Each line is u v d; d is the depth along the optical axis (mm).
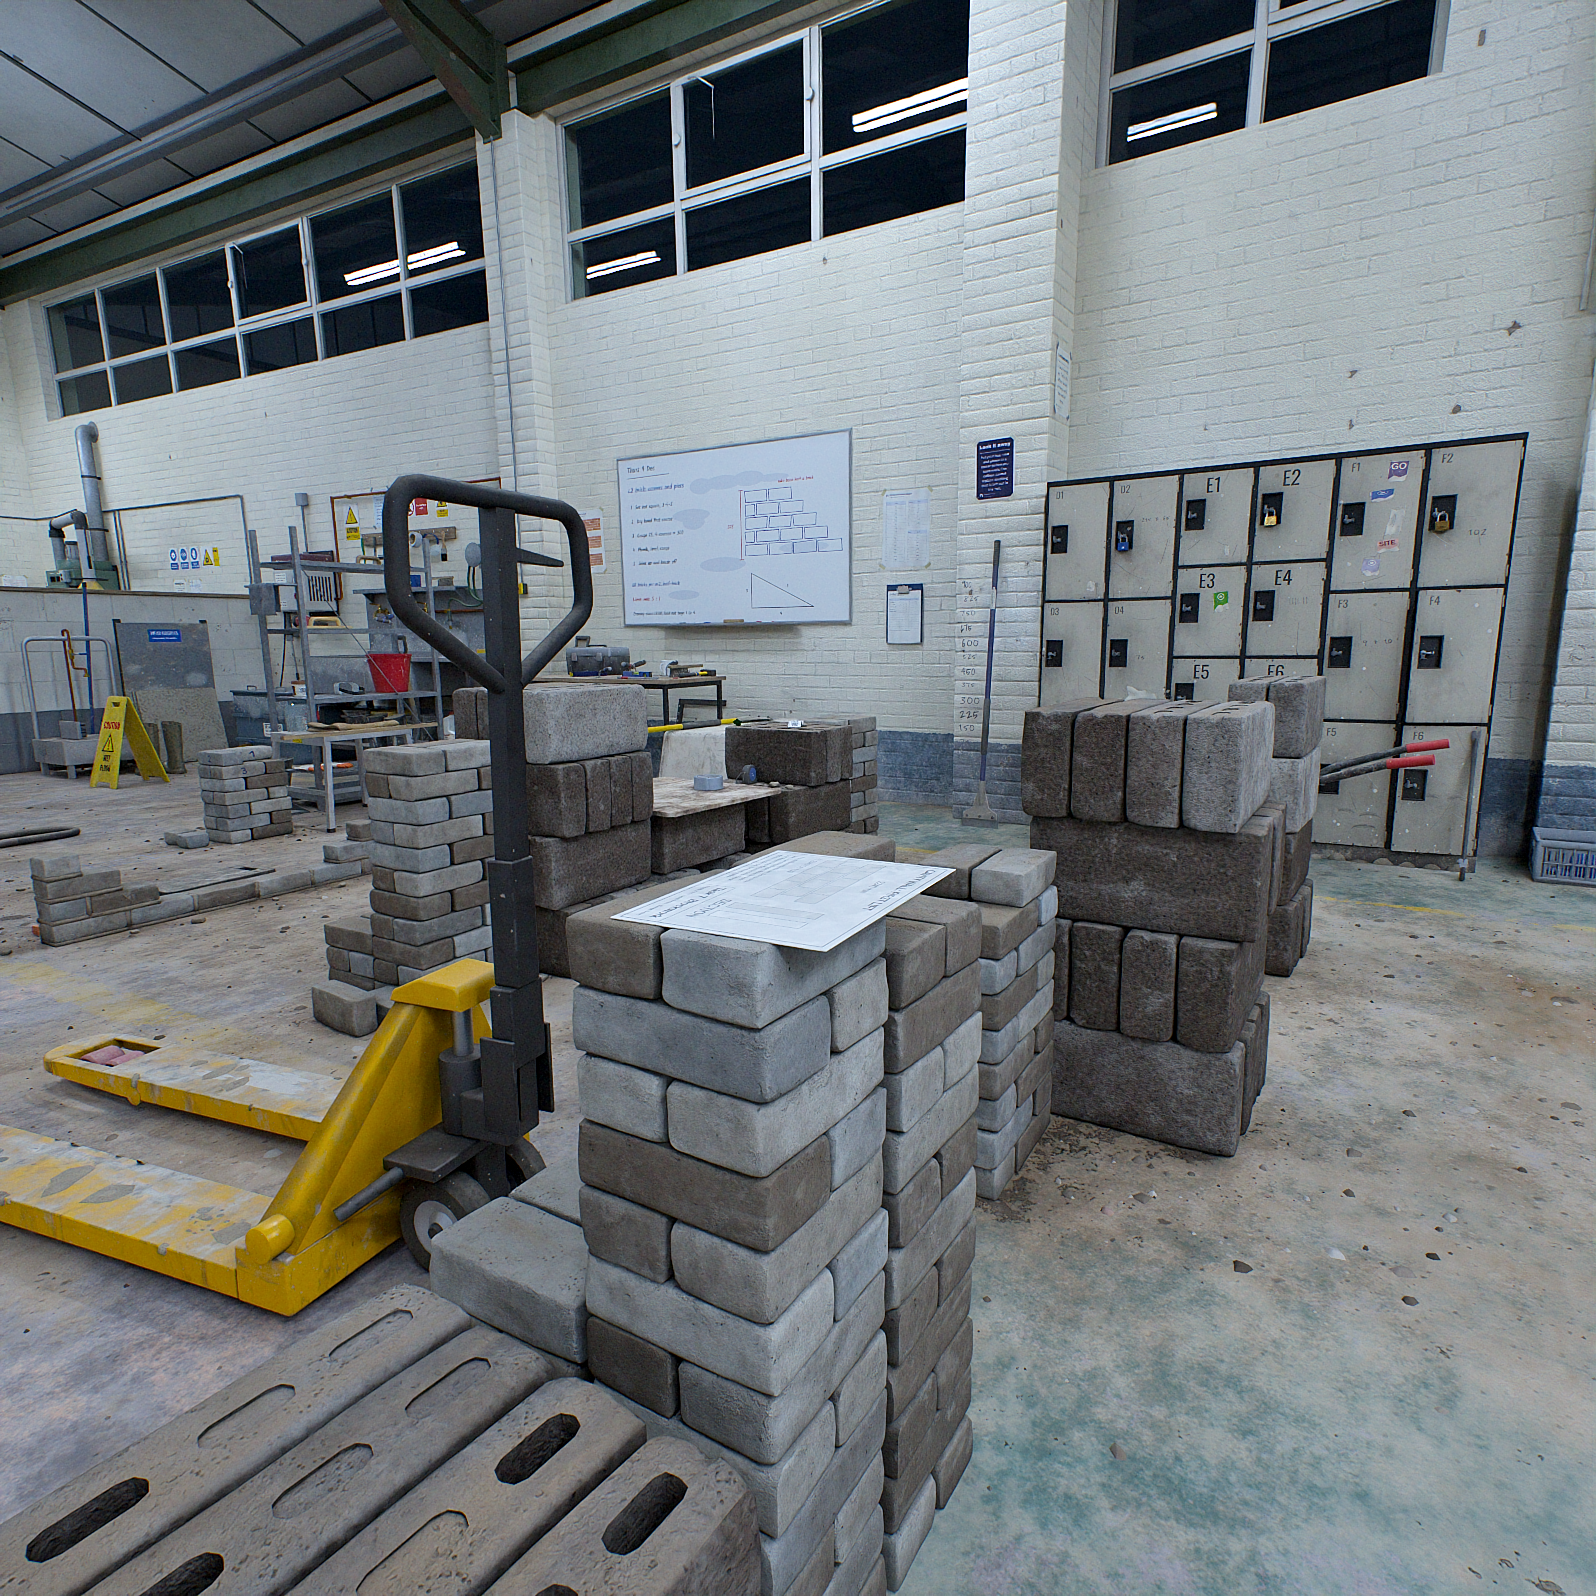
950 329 5426
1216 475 4456
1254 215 4615
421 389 7668
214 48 7321
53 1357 1493
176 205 8777
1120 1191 1859
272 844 5035
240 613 9045
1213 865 1905
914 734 5901
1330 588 4290
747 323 6082
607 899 3111
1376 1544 1168
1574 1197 1851
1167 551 4608
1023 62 4740
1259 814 2044
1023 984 1861
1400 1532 1183
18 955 3345
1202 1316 1529
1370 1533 1181
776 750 3945
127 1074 2223
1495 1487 1245
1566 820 4208
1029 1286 1596
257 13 6940
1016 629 5150
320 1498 723
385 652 8320
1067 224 4879
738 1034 801
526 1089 1601
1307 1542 1168
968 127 4914
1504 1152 2002
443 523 7772
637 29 6168
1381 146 4343
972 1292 1582
